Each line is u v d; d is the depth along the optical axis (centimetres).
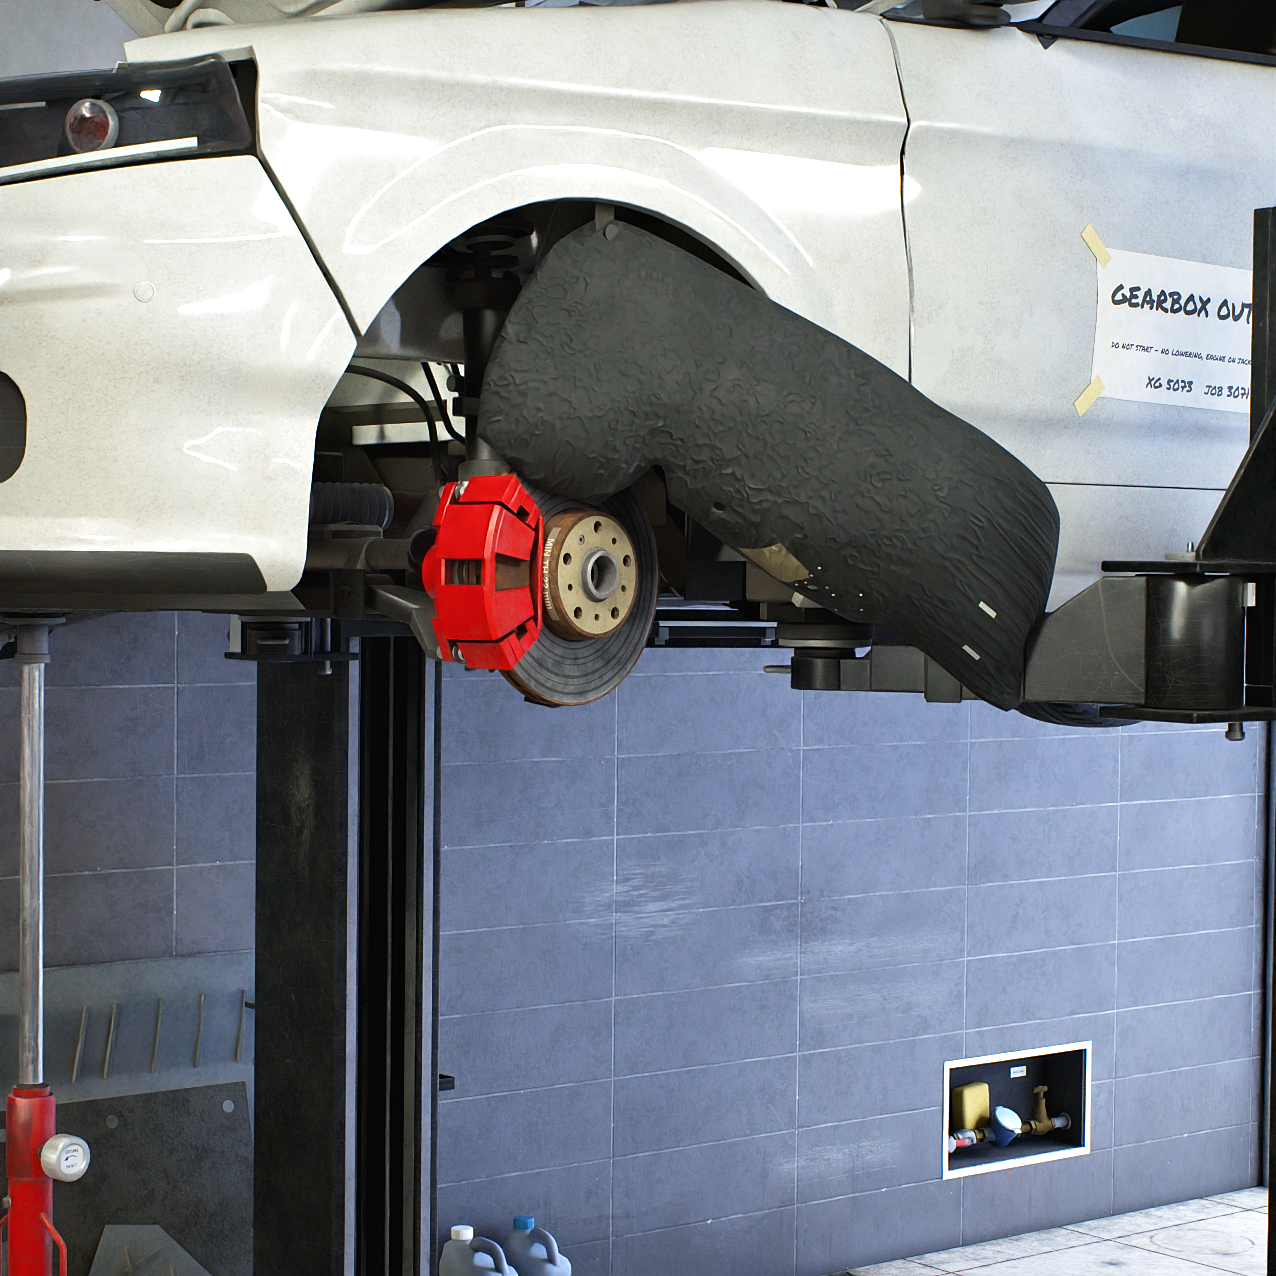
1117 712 356.2
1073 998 779.8
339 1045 543.0
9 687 575.9
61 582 299.0
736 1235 704.8
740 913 702.1
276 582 306.9
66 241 293.4
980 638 345.8
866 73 351.4
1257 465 352.7
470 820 649.5
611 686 338.4
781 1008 711.8
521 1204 662.3
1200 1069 814.6
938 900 745.5
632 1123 682.6
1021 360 367.4
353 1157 545.7
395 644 567.1
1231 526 350.0
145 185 297.2
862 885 728.0
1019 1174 768.5
